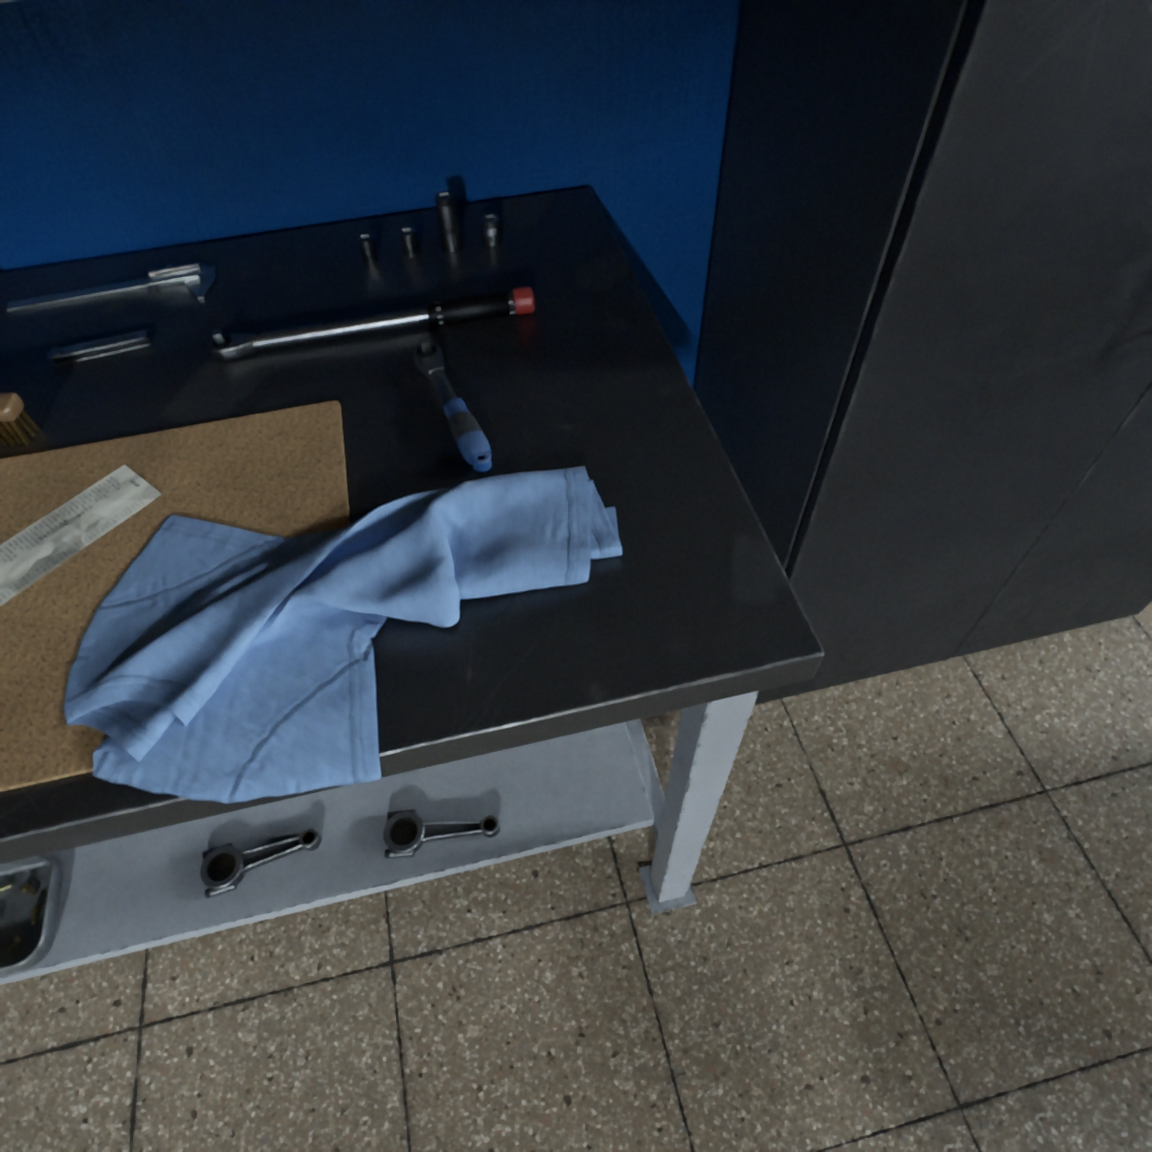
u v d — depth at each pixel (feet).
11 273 2.988
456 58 2.843
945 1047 3.777
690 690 1.891
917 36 1.985
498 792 3.771
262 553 2.105
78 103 2.678
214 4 2.552
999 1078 3.698
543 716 1.825
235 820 3.711
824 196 2.589
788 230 2.888
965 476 3.258
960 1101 3.647
